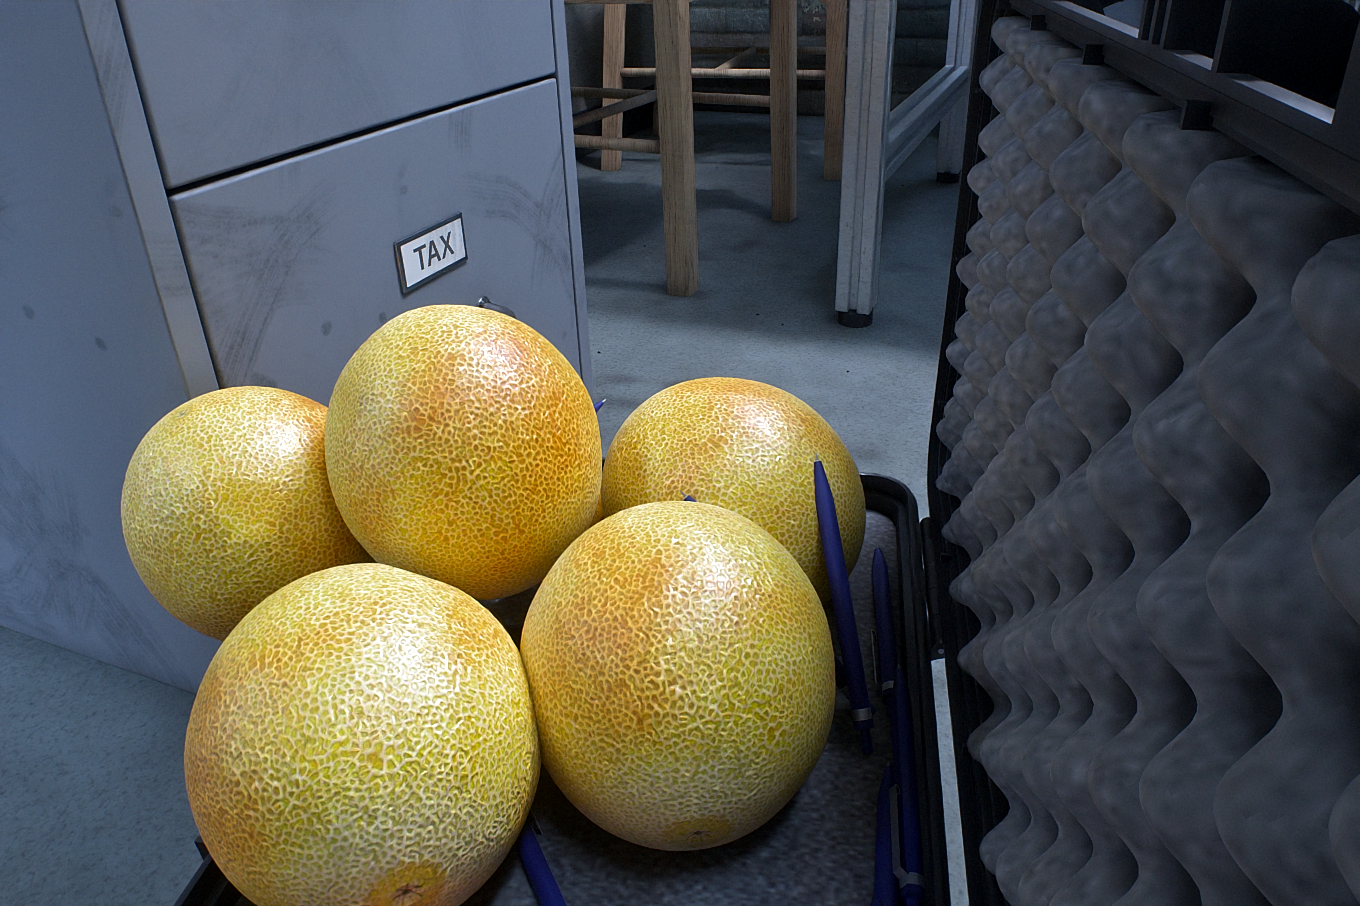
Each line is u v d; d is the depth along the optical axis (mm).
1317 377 151
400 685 323
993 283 448
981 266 452
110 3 441
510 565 440
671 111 1247
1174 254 205
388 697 319
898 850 380
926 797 403
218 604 455
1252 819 142
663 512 395
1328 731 143
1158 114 228
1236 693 180
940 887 357
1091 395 272
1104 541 262
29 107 467
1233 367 162
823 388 1088
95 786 600
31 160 484
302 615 339
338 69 587
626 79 2337
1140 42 210
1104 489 233
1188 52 190
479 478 416
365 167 625
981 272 452
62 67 446
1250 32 161
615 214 1752
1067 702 290
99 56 440
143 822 575
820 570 475
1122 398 266
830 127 1892
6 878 539
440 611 355
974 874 358
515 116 781
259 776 309
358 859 306
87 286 512
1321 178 138
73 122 460
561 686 356
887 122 1141
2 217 513
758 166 2064
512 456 421
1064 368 283
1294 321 159
